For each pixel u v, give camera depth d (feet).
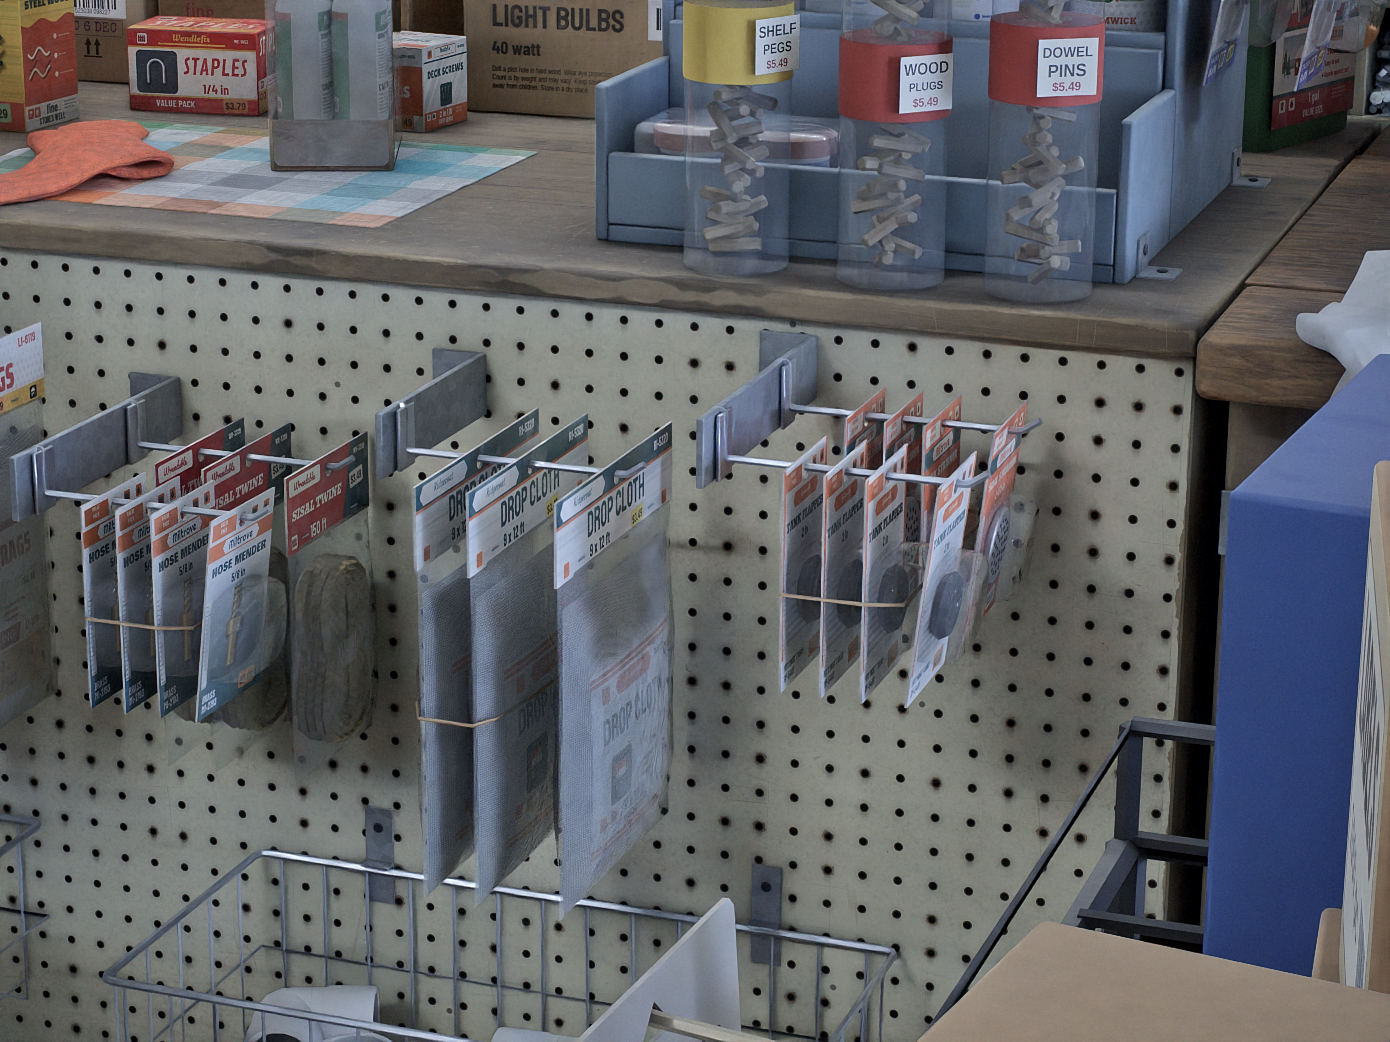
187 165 8.236
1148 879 7.162
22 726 8.094
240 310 7.549
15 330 7.777
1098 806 7.154
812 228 7.274
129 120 8.848
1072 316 6.816
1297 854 1.905
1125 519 6.947
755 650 7.337
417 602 7.604
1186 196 7.589
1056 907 7.258
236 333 7.570
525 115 8.976
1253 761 1.901
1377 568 1.534
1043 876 7.247
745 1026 7.600
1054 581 7.042
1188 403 6.827
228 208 7.756
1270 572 1.865
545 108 8.959
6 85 8.669
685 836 7.533
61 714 8.043
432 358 7.400
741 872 7.508
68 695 8.020
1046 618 7.073
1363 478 1.890
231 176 8.124
